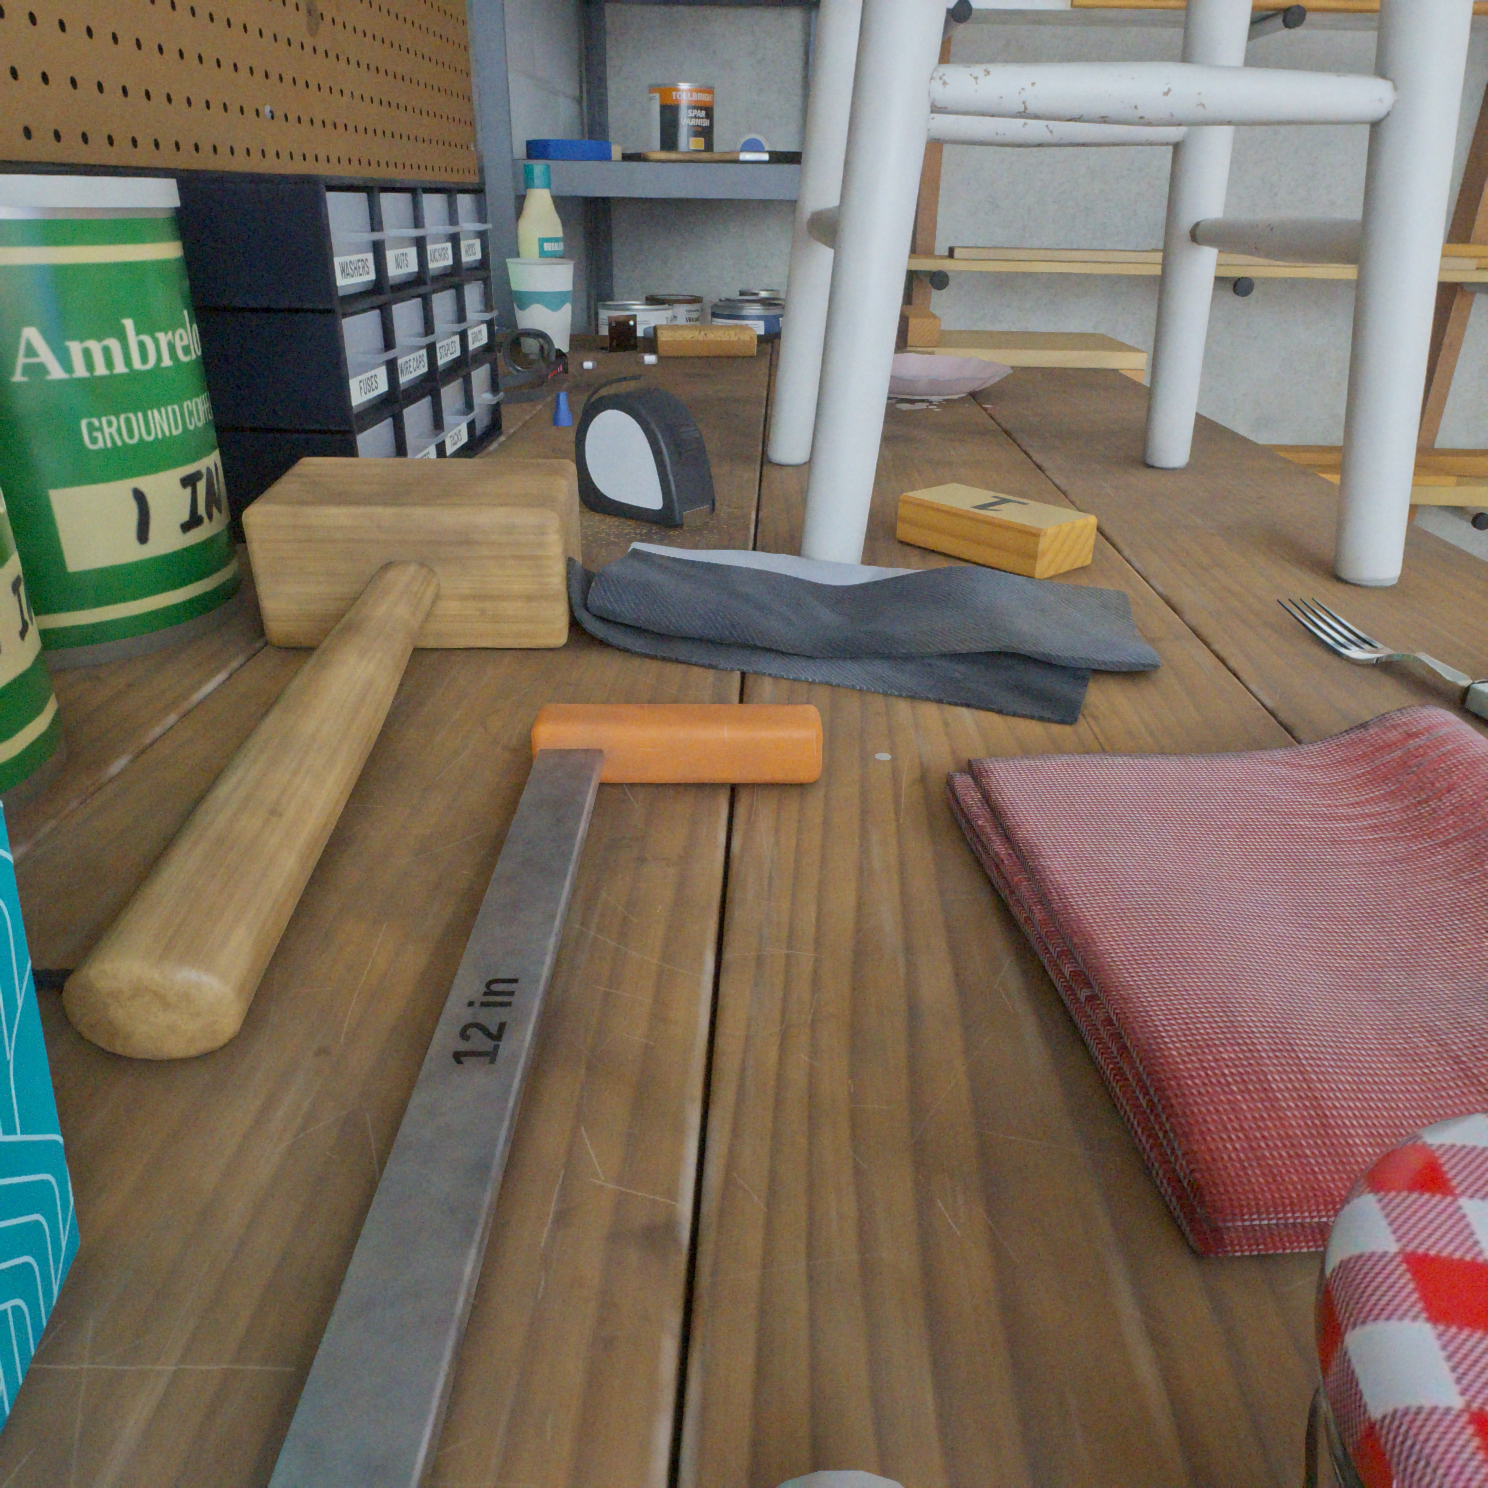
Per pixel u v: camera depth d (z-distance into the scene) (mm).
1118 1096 222
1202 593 522
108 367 393
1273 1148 197
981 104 462
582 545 575
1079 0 1834
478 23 1353
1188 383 734
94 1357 172
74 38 590
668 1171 207
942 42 2058
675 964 263
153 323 405
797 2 2070
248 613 474
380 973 258
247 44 780
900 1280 187
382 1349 160
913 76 450
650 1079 228
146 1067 229
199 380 438
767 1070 231
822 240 594
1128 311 2325
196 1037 225
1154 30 2115
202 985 220
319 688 322
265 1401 166
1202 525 633
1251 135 2184
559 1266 188
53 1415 164
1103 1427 165
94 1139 211
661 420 592
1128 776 319
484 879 294
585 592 461
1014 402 1013
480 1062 213
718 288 2329
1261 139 2186
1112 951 243
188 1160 207
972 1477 158
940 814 329
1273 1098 205
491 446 798
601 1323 179
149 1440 161
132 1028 223
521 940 248
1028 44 2131
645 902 285
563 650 442
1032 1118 220
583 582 464
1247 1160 195
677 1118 219
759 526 616
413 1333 162
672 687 411
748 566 504
